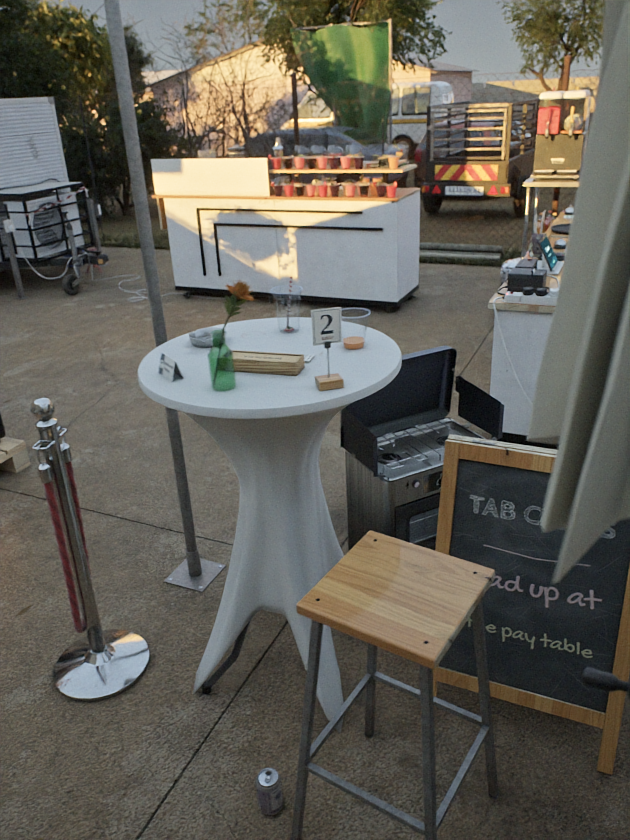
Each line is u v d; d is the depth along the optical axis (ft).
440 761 6.508
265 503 6.513
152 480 11.553
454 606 4.769
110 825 6.089
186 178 20.436
